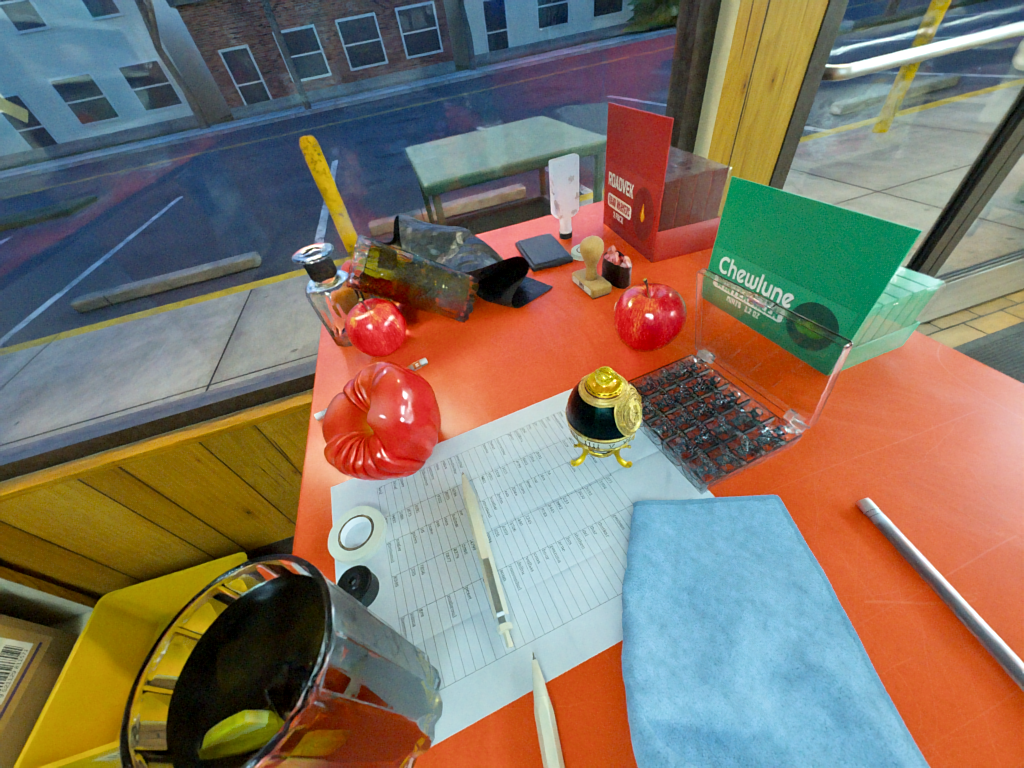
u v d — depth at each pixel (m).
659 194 0.499
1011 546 0.241
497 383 0.423
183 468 0.934
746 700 0.200
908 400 0.329
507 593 0.265
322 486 0.356
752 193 0.372
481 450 0.359
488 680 0.231
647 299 0.381
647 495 0.302
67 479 0.859
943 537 0.250
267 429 0.930
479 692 0.228
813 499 0.281
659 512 0.284
